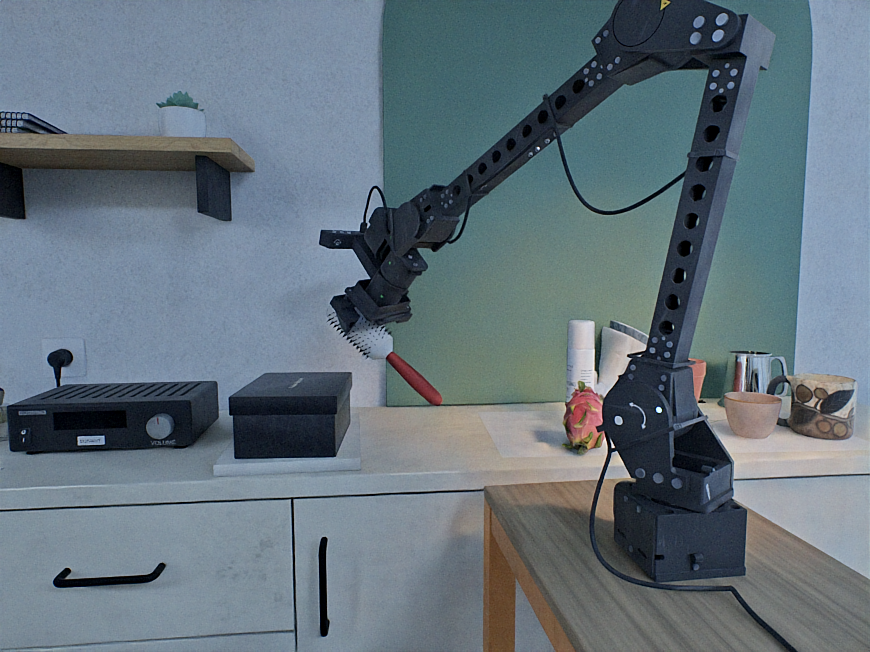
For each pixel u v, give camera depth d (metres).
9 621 0.808
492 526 0.763
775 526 0.672
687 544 0.553
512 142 0.738
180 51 1.150
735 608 0.508
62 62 1.129
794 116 1.275
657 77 1.235
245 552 0.833
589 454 0.917
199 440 1.002
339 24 1.176
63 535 0.804
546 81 1.211
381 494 0.851
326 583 0.814
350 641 0.863
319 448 0.847
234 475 0.824
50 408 0.909
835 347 1.360
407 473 0.836
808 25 1.259
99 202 1.160
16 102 1.127
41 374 1.180
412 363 1.238
